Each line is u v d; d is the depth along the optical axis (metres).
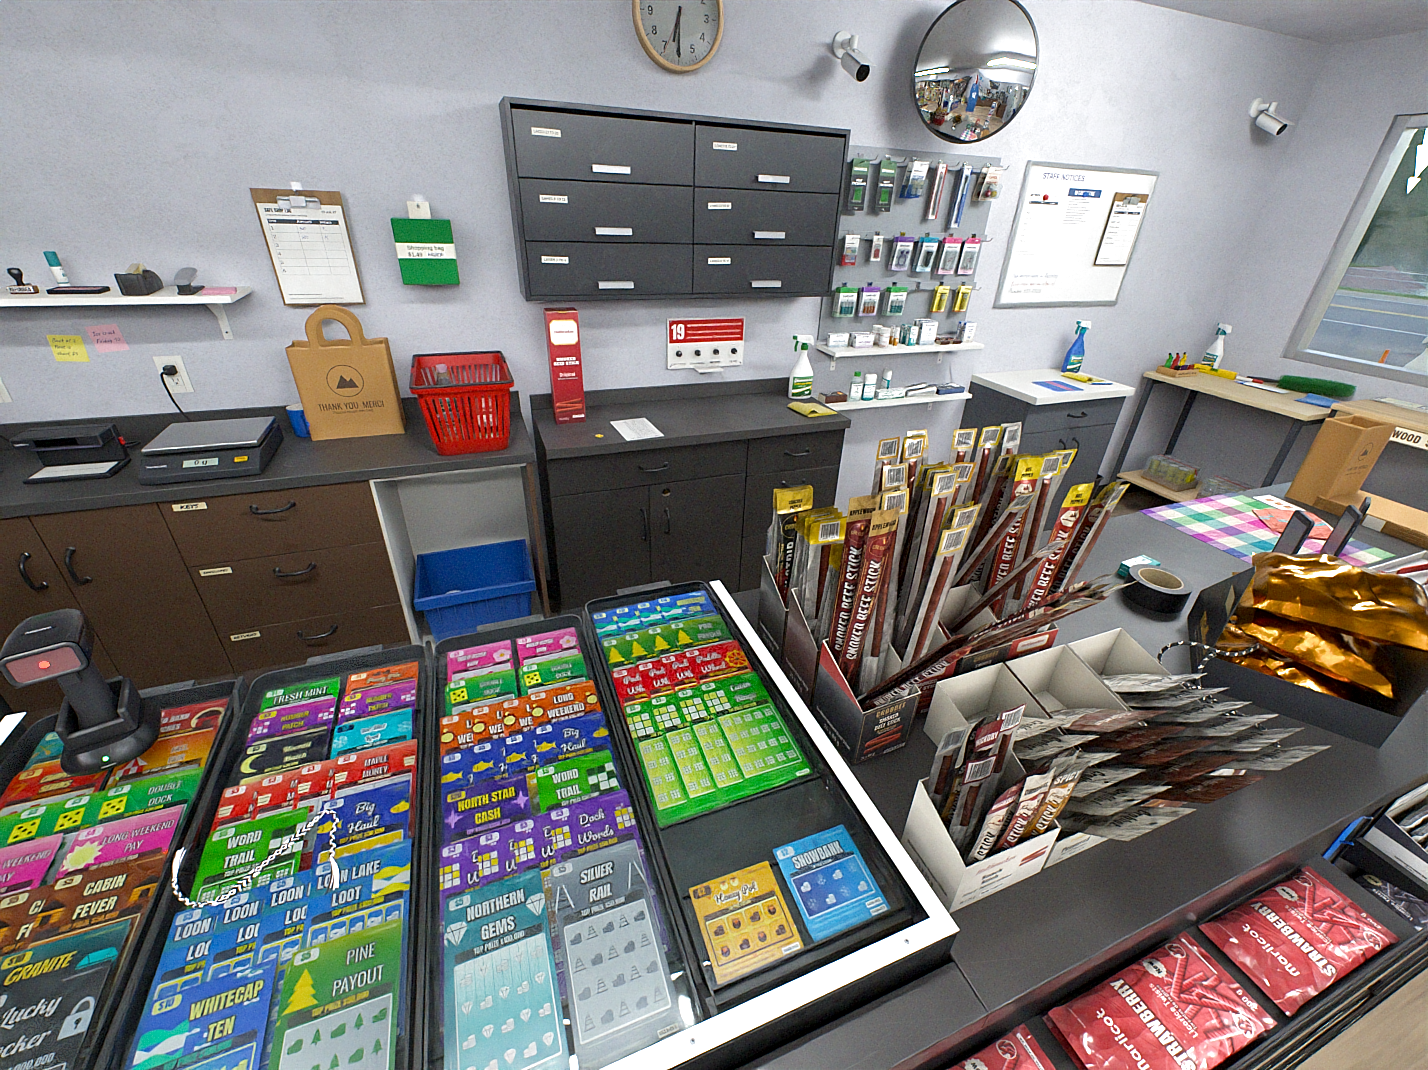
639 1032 0.585
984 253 2.822
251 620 1.906
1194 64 2.776
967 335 2.860
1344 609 0.911
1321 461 1.713
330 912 0.657
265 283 1.887
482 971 0.616
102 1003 0.585
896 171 2.469
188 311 1.849
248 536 1.791
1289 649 0.973
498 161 1.966
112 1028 0.558
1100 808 0.696
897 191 2.510
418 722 0.915
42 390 1.807
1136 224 3.048
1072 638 1.155
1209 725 0.836
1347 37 2.883
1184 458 3.935
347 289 1.947
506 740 0.866
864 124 2.347
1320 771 0.899
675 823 0.778
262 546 1.818
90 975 0.590
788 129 2.079
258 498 1.755
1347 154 3.019
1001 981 0.637
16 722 0.816
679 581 2.510
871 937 0.668
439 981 0.619
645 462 2.200
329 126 1.776
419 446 1.991
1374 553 1.504
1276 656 1.034
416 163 1.890
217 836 0.724
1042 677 0.998
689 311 2.428
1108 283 3.179
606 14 1.896
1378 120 2.903
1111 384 3.058
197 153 1.699
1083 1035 0.689
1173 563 1.421
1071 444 3.069
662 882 0.705
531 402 2.344
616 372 2.431
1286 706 0.989
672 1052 0.531
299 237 1.842
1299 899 0.852
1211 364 3.610
